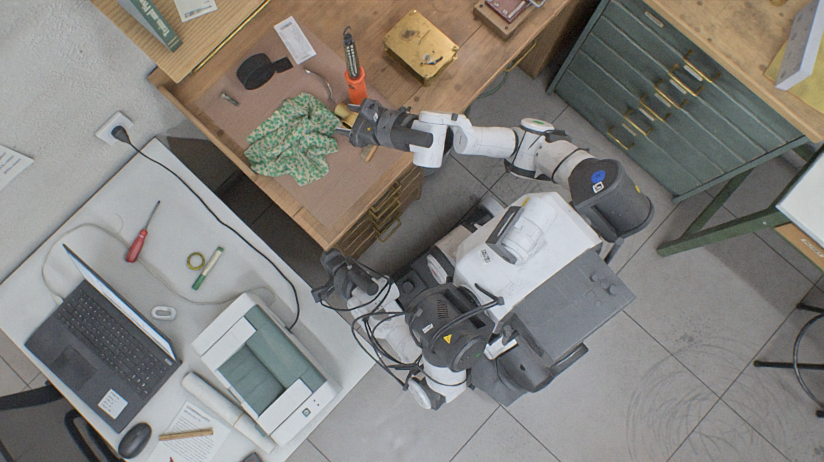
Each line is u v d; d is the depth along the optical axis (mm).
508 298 1187
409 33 1576
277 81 1666
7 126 1337
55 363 1688
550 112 2594
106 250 1756
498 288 1195
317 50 1680
